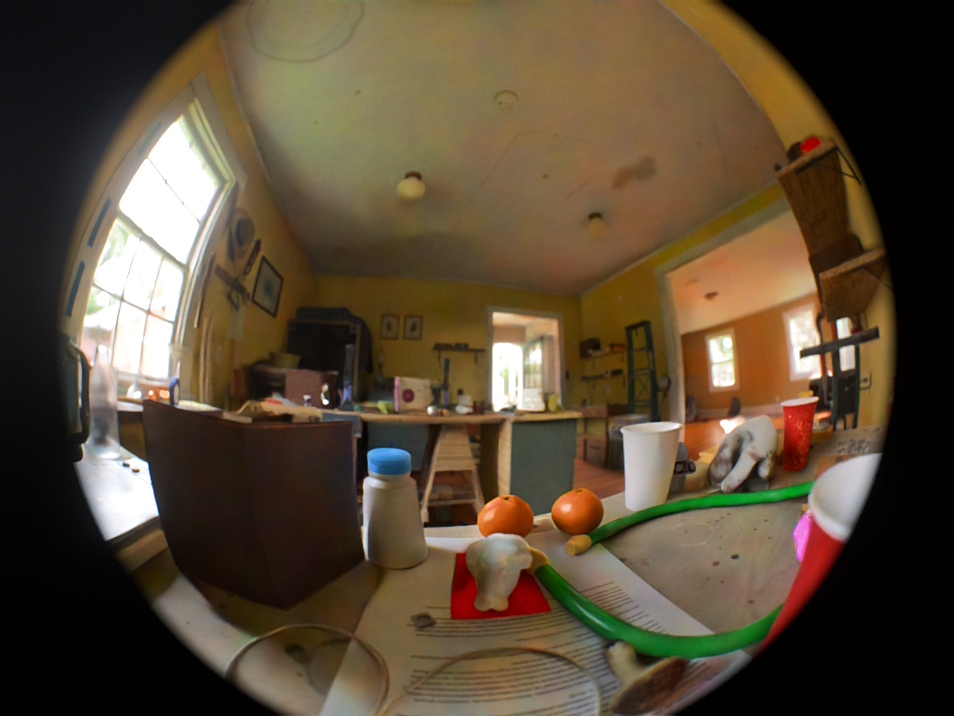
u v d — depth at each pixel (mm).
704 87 612
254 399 1616
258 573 82
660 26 363
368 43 660
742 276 2773
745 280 2867
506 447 1410
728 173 1195
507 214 2350
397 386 1500
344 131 1270
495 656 77
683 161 1300
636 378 2989
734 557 95
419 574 170
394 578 159
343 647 67
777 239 1634
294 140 1213
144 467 111
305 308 2459
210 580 61
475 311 3775
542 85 1004
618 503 303
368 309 3402
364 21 508
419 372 3432
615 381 3370
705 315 4866
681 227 2122
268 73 601
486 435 1759
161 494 64
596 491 2070
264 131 1024
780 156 686
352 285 3397
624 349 3196
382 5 433
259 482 106
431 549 218
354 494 190
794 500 104
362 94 1008
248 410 1148
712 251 1880
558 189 1949
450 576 171
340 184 1795
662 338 2614
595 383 3793
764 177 996
